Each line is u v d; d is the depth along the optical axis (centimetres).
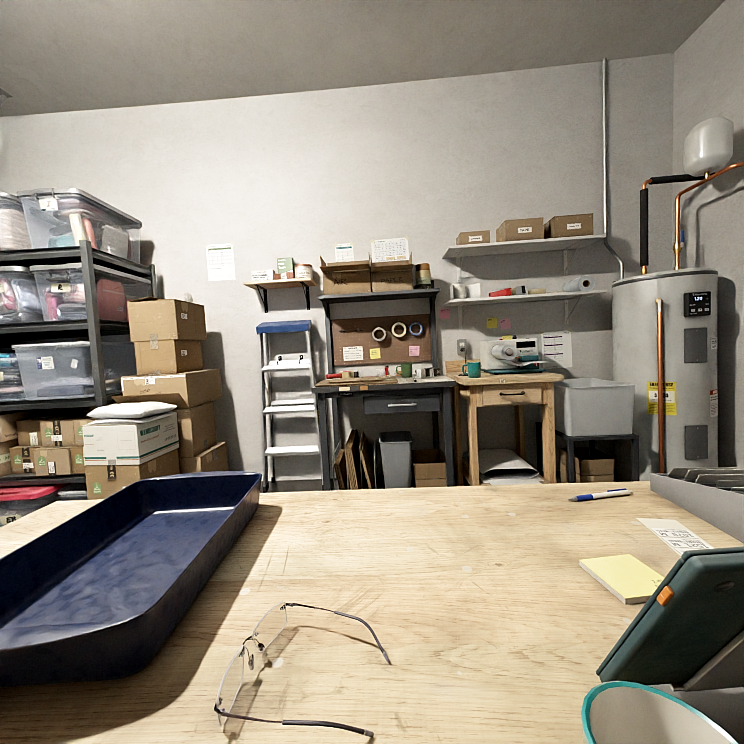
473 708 31.2
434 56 239.3
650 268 259.2
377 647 37.9
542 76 255.5
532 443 270.8
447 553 54.0
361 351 270.9
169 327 220.0
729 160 214.7
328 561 53.6
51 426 215.9
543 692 32.3
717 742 20.3
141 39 216.1
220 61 234.2
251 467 283.3
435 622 40.9
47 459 212.4
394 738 29.2
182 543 60.6
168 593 38.8
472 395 215.1
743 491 55.4
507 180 260.7
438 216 264.7
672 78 251.3
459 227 264.3
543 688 32.7
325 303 262.4
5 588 46.5
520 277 264.2
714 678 29.0
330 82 256.8
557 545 54.7
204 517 69.9
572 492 72.9
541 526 60.4
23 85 247.7
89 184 276.7
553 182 259.2
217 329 278.2
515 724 29.8
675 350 209.4
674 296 207.8
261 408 263.7
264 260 273.2
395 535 59.9
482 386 213.8
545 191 259.8
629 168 256.0
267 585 48.9
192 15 202.7
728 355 220.5
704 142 199.3
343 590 47.0
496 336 267.6
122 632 34.5
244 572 52.2
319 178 267.5
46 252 207.3
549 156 258.3
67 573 54.1
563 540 55.9
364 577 49.4
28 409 212.3
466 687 33.1
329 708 31.9
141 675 36.4
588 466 218.3
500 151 259.8
